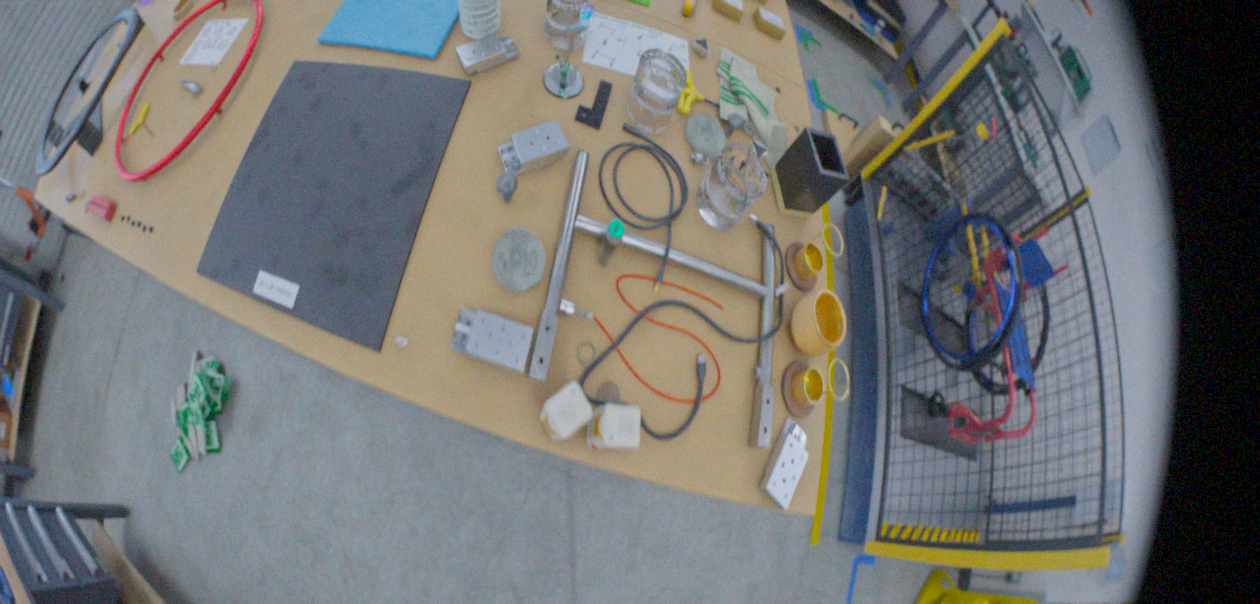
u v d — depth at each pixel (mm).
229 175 589
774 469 443
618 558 1205
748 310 524
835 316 462
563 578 1191
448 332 516
